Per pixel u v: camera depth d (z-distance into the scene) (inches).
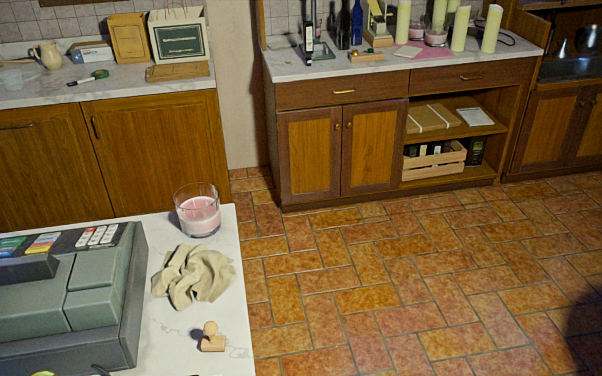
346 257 100.50
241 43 111.32
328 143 101.97
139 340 41.55
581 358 79.14
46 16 100.87
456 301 89.82
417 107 116.83
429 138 106.68
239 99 119.02
